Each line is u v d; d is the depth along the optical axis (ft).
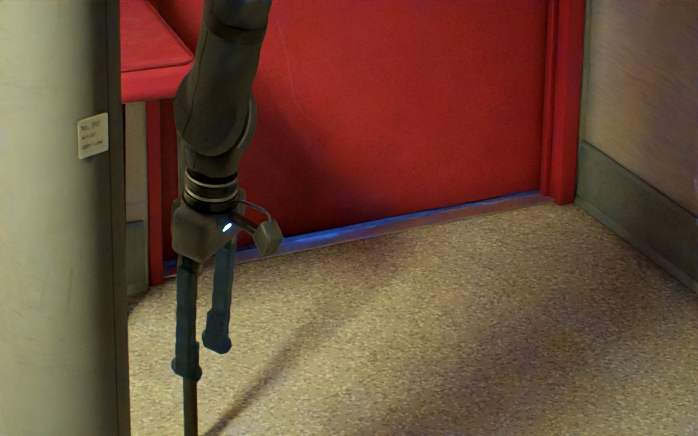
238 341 9.062
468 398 8.576
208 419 8.339
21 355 5.641
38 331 5.594
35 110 5.360
